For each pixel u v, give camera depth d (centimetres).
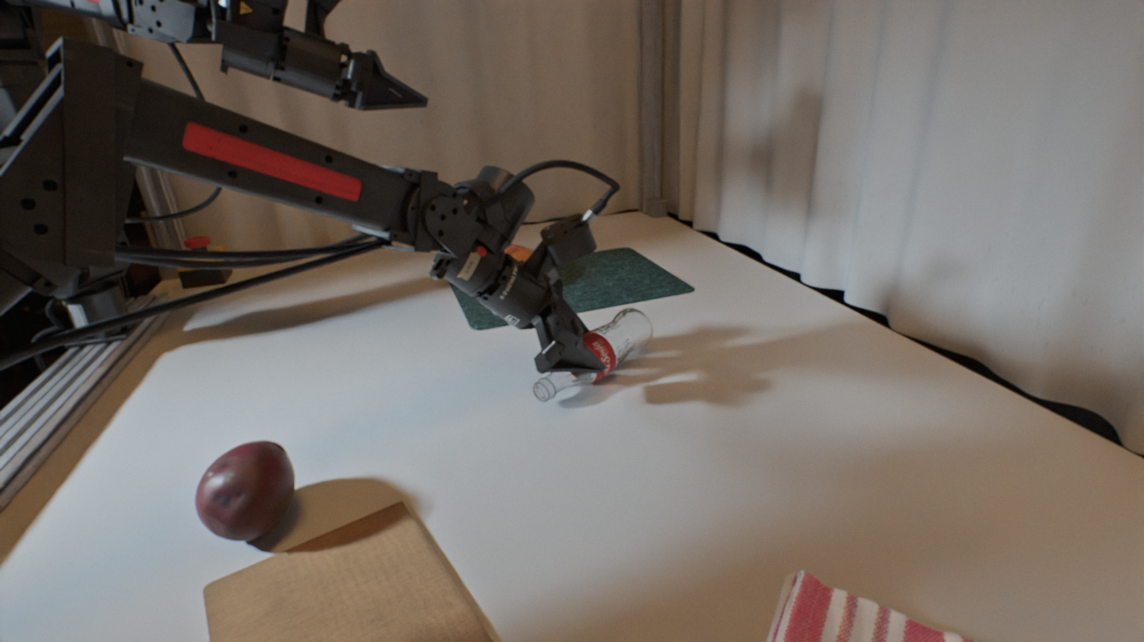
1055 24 54.4
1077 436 53.8
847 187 83.2
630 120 134.2
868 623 35.2
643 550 44.2
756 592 40.3
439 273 56.0
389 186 47.8
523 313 59.7
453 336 80.9
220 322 90.2
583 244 57.7
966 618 37.6
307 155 42.4
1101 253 52.9
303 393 68.7
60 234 32.1
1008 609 38.0
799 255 95.7
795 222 94.7
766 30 93.8
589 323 82.5
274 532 48.1
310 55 61.3
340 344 80.5
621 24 126.3
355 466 55.5
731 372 67.8
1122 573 40.1
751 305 85.2
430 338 80.8
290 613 40.2
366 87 62.1
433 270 57.8
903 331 74.1
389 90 65.9
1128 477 48.6
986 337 65.8
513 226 58.1
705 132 114.6
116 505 52.2
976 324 66.7
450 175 126.9
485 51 119.1
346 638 38.2
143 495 53.3
